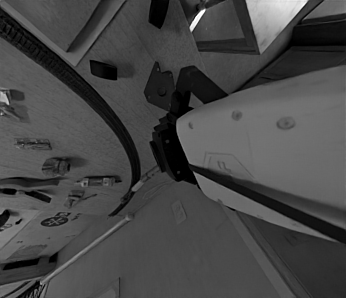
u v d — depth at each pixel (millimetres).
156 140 155
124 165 530
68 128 356
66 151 398
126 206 759
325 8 1262
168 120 130
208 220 569
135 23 268
